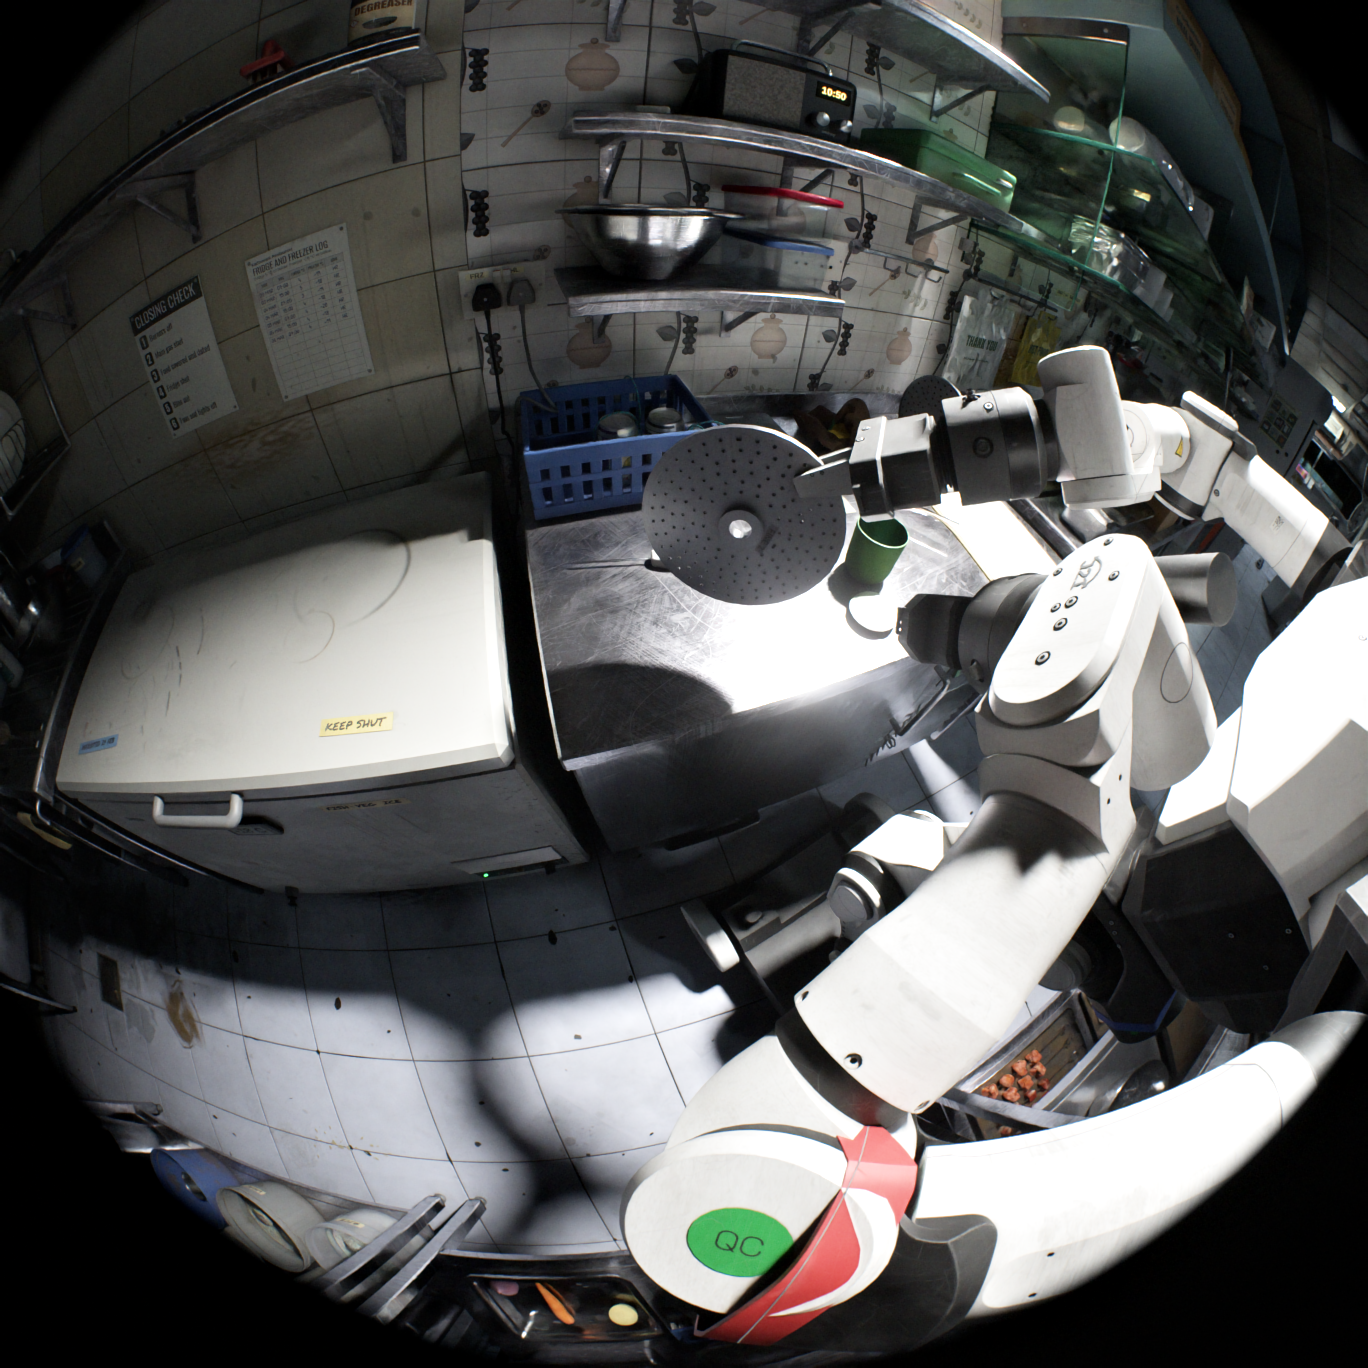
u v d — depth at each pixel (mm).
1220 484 257
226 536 725
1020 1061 516
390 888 877
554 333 758
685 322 824
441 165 458
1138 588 119
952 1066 70
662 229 480
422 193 481
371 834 563
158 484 547
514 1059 672
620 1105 618
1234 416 735
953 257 830
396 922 868
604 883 1048
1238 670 1617
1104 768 102
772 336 899
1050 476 274
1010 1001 79
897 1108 68
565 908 988
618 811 728
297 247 438
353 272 523
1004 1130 371
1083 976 225
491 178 508
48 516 341
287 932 735
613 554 672
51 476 309
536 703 858
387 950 804
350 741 431
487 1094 581
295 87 171
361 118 332
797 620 612
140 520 559
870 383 1065
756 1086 84
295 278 474
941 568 708
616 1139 540
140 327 329
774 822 1198
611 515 732
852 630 606
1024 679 142
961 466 292
